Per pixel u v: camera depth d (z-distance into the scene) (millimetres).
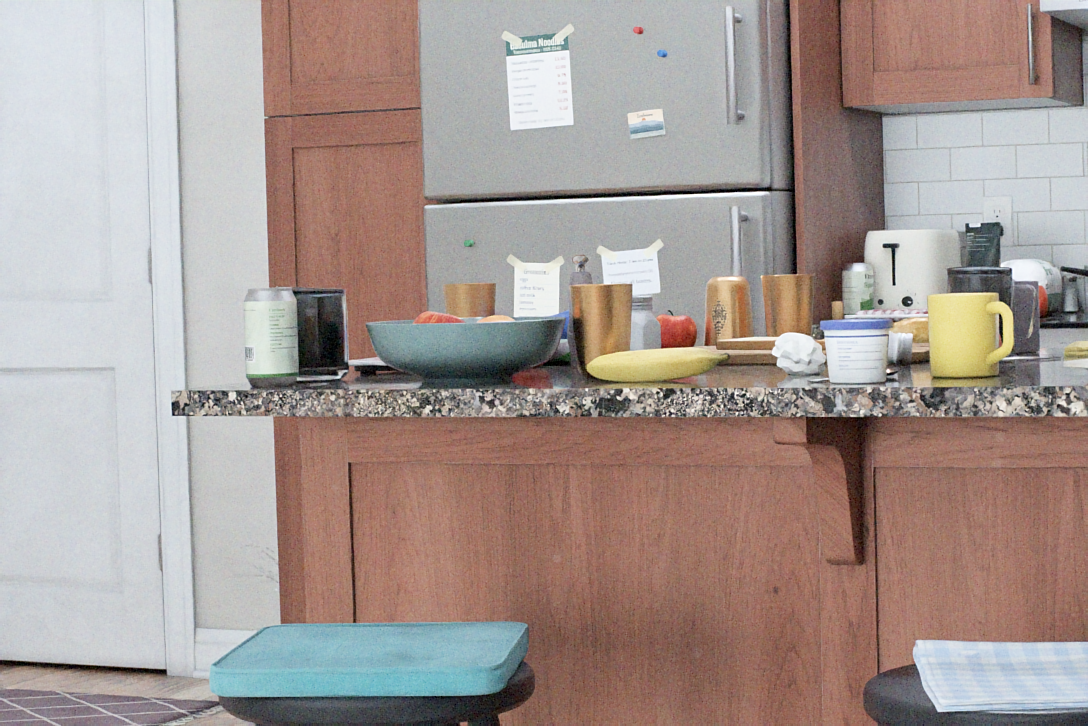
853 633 2902
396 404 2817
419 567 3140
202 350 6182
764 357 3179
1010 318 2687
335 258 5331
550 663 3072
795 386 2642
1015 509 2825
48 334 6371
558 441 3046
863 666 2899
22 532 6435
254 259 6109
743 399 2647
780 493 2940
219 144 6135
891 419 2873
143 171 6230
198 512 6208
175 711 5718
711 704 2987
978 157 5351
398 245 5267
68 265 6338
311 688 2335
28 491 6421
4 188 6410
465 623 2614
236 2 6098
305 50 5339
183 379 6189
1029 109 5300
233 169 6122
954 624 2860
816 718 2934
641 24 4843
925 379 2709
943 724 2187
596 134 4892
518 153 4962
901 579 2884
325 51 5319
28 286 6392
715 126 4790
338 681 2333
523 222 4965
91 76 6284
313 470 3188
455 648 2440
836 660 2912
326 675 2334
